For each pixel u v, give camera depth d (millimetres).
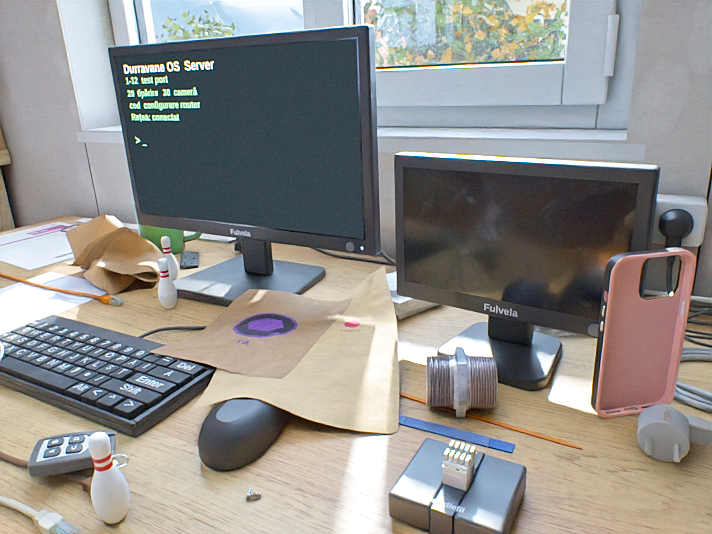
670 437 431
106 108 1295
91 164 1269
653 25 676
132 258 898
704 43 657
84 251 874
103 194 1281
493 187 545
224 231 829
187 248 1044
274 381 544
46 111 1290
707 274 729
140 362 588
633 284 467
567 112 866
